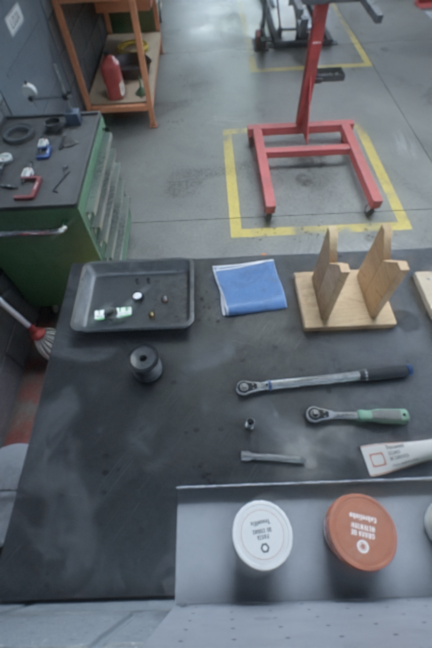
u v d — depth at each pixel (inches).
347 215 90.96
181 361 31.86
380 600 14.85
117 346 32.95
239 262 37.94
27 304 73.35
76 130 62.42
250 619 12.12
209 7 173.08
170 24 163.33
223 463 27.05
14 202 52.43
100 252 61.01
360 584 15.58
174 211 94.26
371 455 26.79
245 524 15.07
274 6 169.68
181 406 29.61
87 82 116.65
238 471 26.70
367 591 15.44
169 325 32.11
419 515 16.90
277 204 94.23
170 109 122.59
